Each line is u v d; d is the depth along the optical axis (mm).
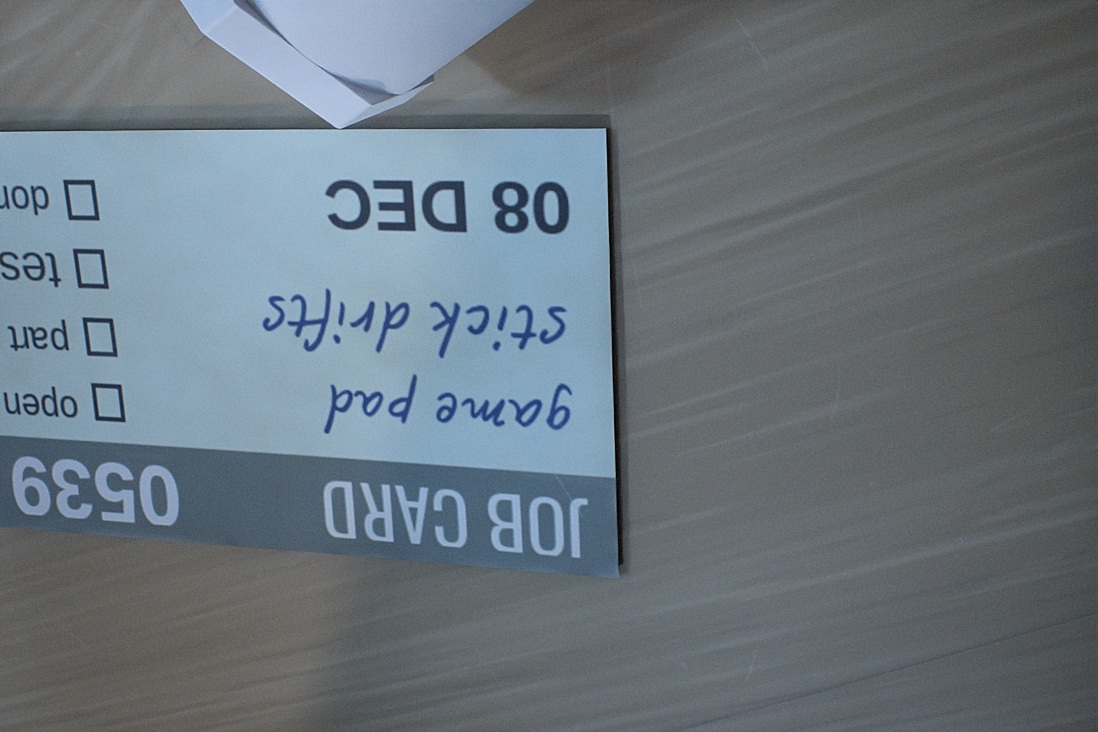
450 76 162
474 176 163
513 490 174
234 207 174
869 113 150
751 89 153
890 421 160
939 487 160
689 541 171
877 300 156
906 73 148
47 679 208
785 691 174
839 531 165
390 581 185
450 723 190
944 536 162
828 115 151
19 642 208
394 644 188
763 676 174
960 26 145
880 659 169
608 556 173
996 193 149
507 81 160
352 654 191
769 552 169
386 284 171
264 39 124
